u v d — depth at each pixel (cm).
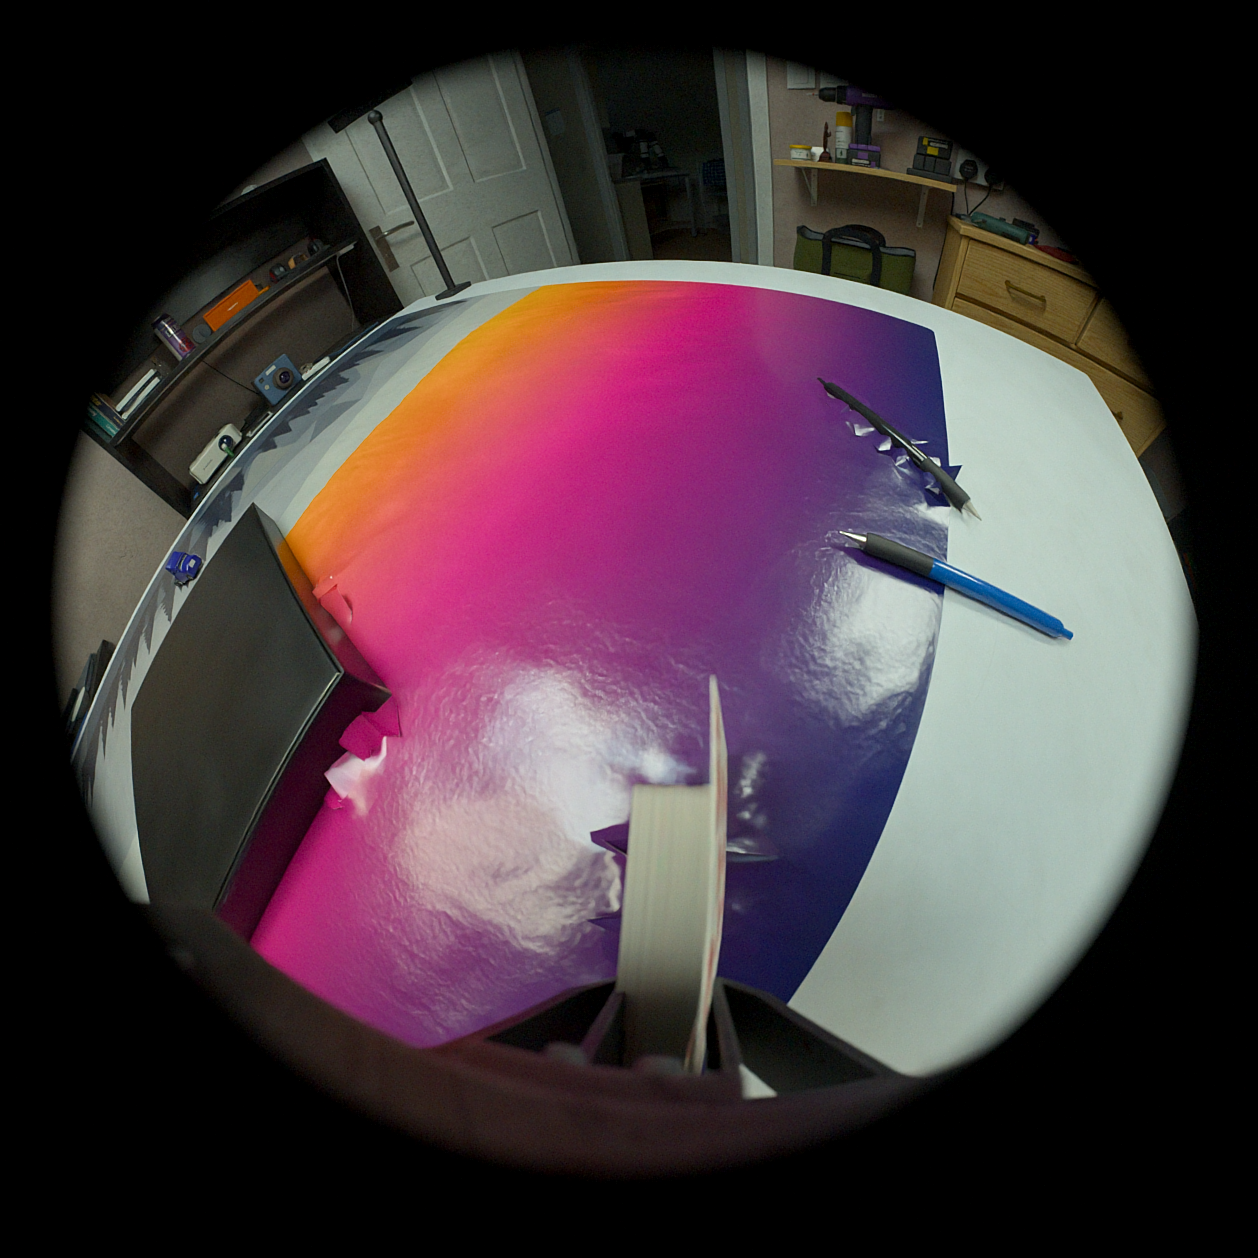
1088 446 15.5
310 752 12.9
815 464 18.3
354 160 46.1
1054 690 10.4
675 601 16.1
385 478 25.7
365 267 71.1
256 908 10.9
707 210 335.4
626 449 21.2
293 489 30.6
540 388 26.9
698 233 340.5
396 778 14.2
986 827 9.1
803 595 15.1
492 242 102.5
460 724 15.2
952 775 10.5
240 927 9.9
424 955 10.5
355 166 47.7
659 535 17.8
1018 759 9.8
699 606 15.8
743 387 22.3
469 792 13.7
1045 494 14.7
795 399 20.6
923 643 13.0
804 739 12.5
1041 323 41.2
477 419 26.5
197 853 10.0
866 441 18.2
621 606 16.4
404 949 10.7
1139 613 9.8
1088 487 14.1
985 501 15.4
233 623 17.1
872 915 9.0
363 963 10.3
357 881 12.3
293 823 12.7
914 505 16.0
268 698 13.6
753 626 14.9
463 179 75.6
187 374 52.8
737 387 22.4
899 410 19.4
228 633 16.8
